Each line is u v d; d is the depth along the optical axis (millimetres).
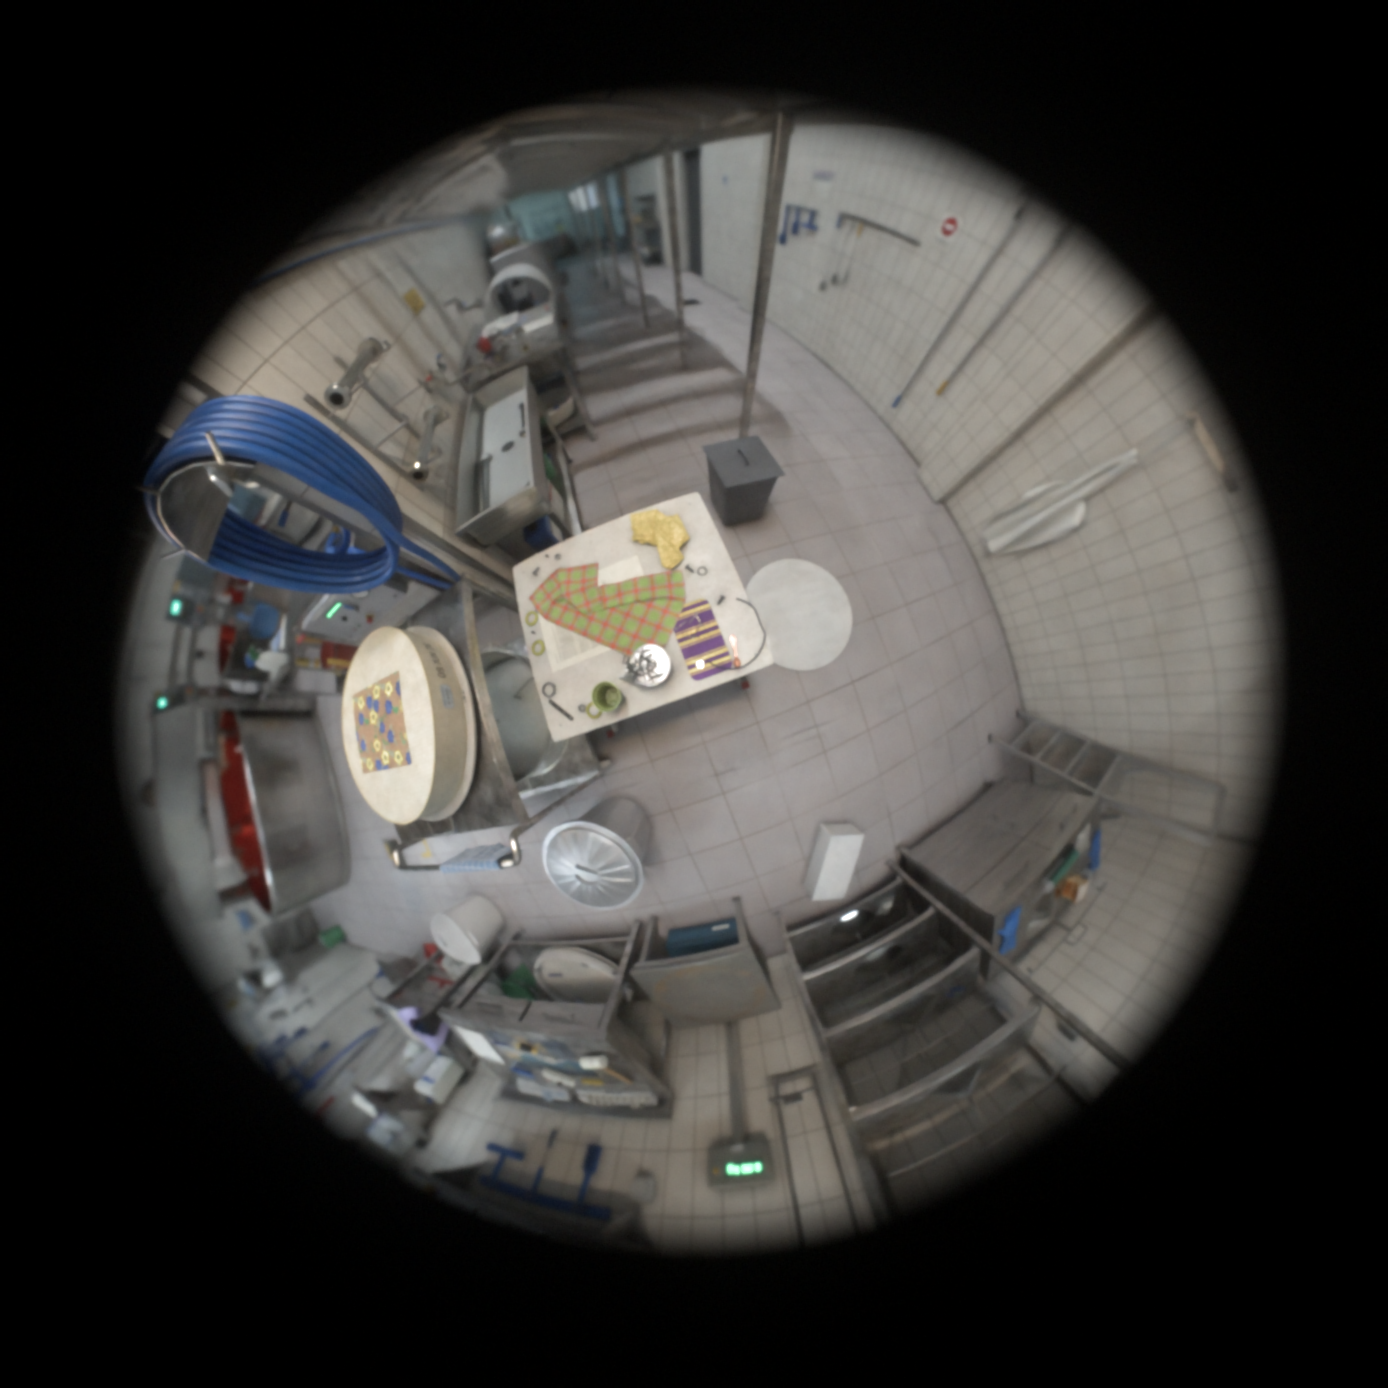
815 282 1165
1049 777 1228
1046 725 1203
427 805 533
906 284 665
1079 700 954
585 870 965
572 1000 1089
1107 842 549
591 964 1100
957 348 762
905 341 1032
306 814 1092
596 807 1330
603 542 1014
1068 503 676
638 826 1288
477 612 1601
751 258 1295
